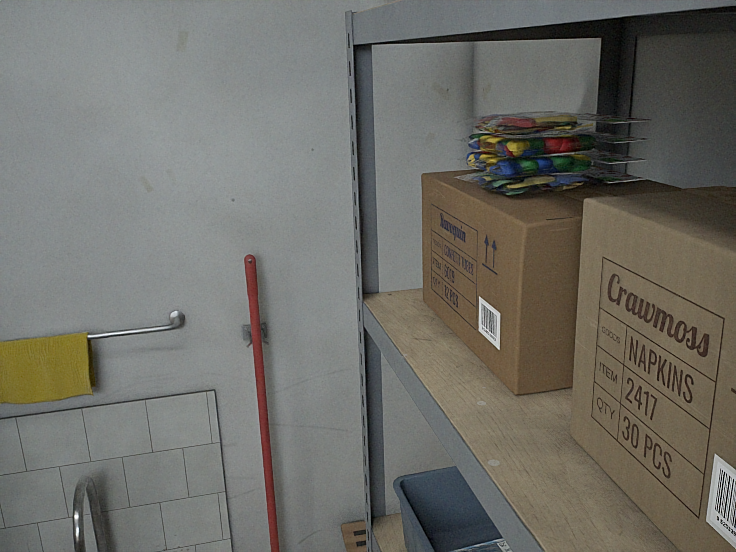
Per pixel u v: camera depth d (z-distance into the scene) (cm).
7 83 148.9
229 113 161.5
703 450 49.0
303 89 163.9
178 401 177.5
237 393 181.7
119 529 183.7
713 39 92.5
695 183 98.7
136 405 175.2
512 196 84.1
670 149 103.2
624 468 59.8
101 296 166.3
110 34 151.0
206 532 190.1
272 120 164.2
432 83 170.8
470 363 86.5
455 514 120.0
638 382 56.3
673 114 101.8
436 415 77.5
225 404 181.8
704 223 52.0
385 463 198.6
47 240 159.8
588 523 56.7
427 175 100.9
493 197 83.9
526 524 56.9
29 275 161.1
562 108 132.4
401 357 89.9
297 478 193.2
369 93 104.3
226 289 173.1
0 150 152.2
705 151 96.1
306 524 198.1
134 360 172.7
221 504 188.8
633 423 57.7
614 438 60.7
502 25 51.3
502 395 78.2
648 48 105.8
